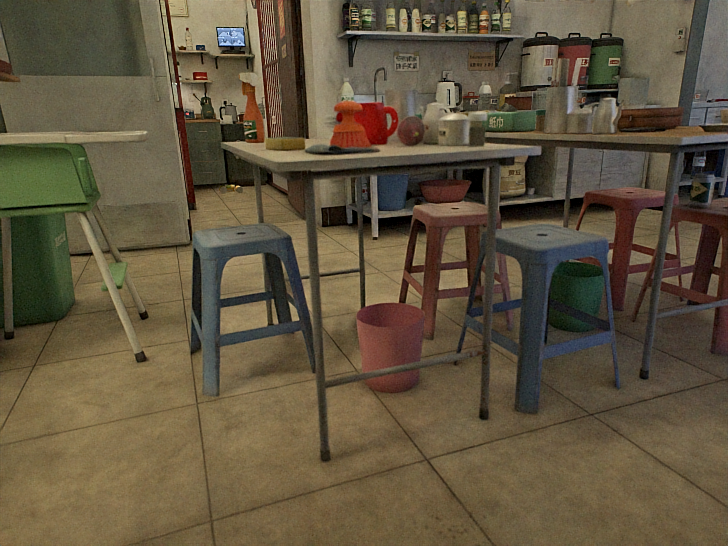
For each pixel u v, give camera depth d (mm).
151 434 1397
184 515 1110
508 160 1213
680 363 1702
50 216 2140
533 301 1402
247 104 1748
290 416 1458
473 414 1442
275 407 1505
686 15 3788
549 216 4095
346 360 1781
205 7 6165
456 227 3805
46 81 3005
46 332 2103
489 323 1333
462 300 2319
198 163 6136
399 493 1152
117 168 3228
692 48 3812
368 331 1511
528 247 1399
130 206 3306
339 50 3652
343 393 1570
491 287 1305
